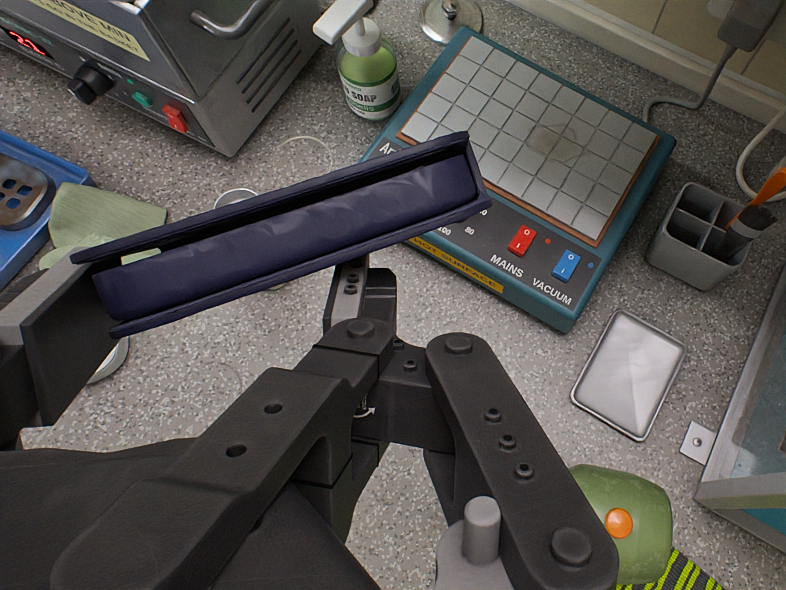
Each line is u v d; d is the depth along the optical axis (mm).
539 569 84
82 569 73
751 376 630
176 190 654
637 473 597
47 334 134
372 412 129
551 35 757
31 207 622
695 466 603
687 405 622
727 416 615
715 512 588
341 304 141
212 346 605
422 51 734
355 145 687
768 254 683
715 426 617
